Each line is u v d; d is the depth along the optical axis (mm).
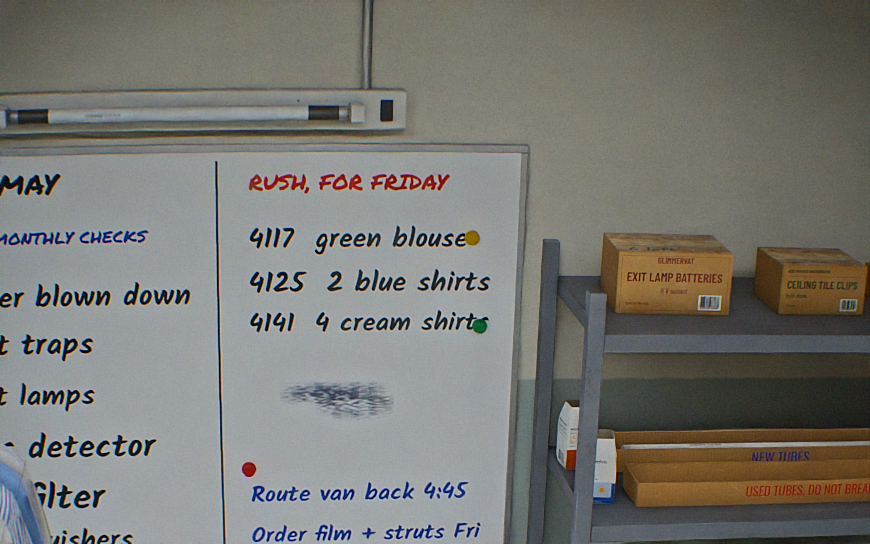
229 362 2864
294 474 2961
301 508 2988
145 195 2731
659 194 2864
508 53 2733
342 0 2662
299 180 2758
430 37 2706
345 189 2775
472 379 2937
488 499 3031
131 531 2960
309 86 2710
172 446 2909
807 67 2809
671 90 2795
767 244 2926
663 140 2827
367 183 2776
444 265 2850
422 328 2888
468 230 2831
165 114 2607
